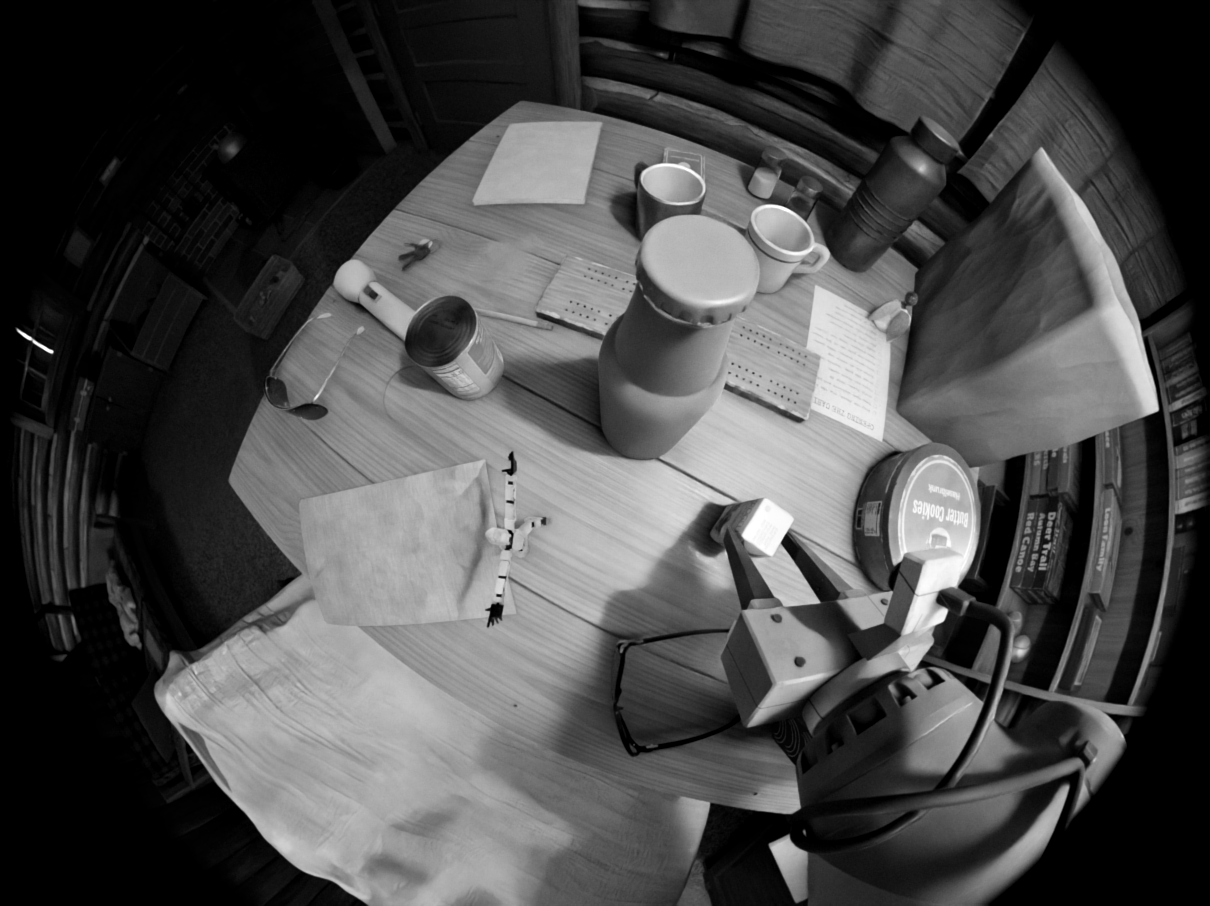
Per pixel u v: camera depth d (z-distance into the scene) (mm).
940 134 201
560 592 370
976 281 290
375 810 317
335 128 1312
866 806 54
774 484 396
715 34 531
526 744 569
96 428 644
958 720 71
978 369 264
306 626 522
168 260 1040
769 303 444
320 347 428
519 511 388
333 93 1007
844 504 391
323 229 1386
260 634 422
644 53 740
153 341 1003
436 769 479
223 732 224
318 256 1345
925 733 76
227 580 1011
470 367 342
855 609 185
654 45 694
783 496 393
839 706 127
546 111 537
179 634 697
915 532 314
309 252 1355
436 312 323
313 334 433
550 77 900
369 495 384
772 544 282
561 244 459
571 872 333
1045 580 483
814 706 140
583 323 411
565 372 420
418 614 357
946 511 319
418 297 442
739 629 186
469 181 491
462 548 375
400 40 761
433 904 166
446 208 478
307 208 1405
